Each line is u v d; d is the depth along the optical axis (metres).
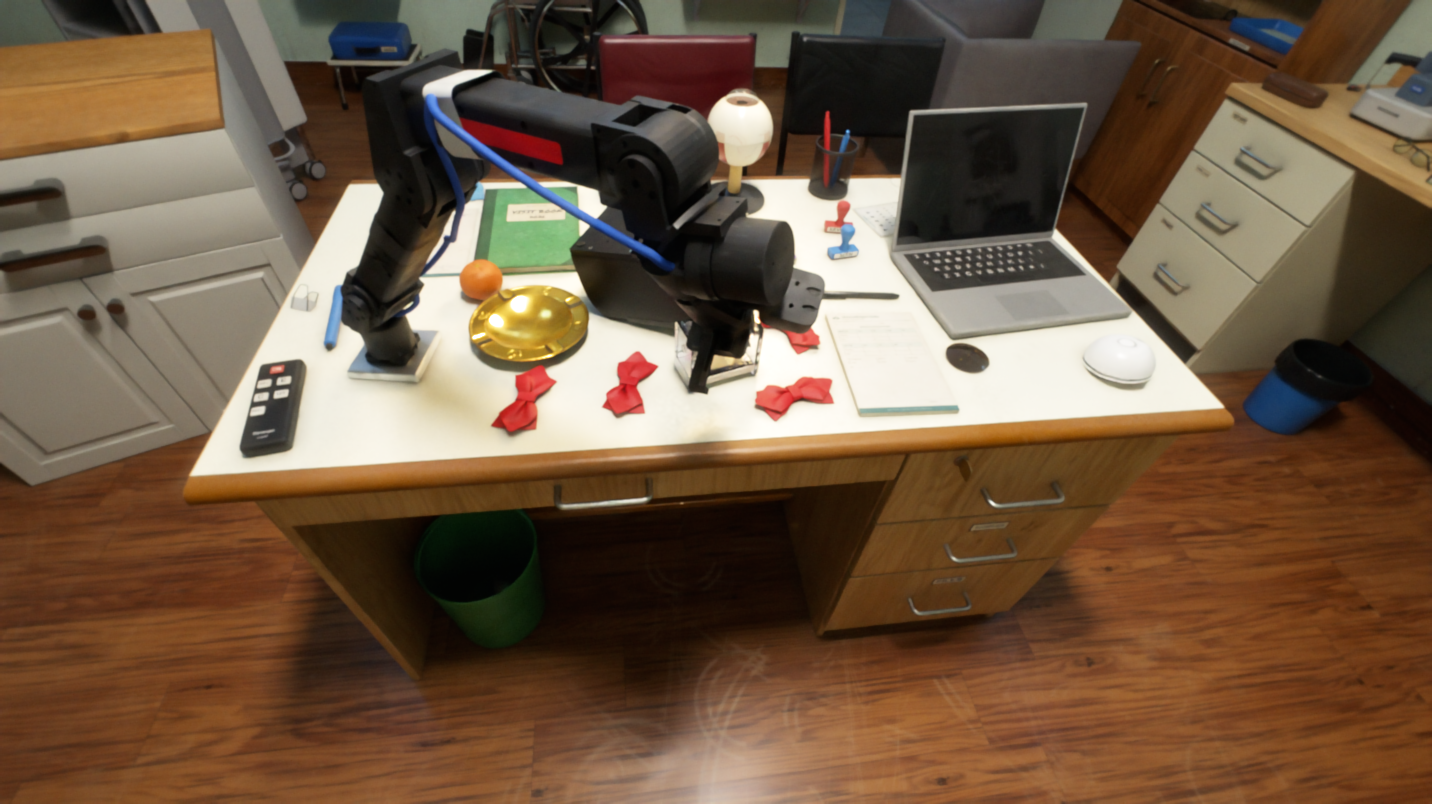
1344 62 1.924
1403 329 1.888
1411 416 1.869
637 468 0.749
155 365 1.477
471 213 1.103
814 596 1.353
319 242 1.018
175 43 1.497
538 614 1.326
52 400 1.414
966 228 1.076
